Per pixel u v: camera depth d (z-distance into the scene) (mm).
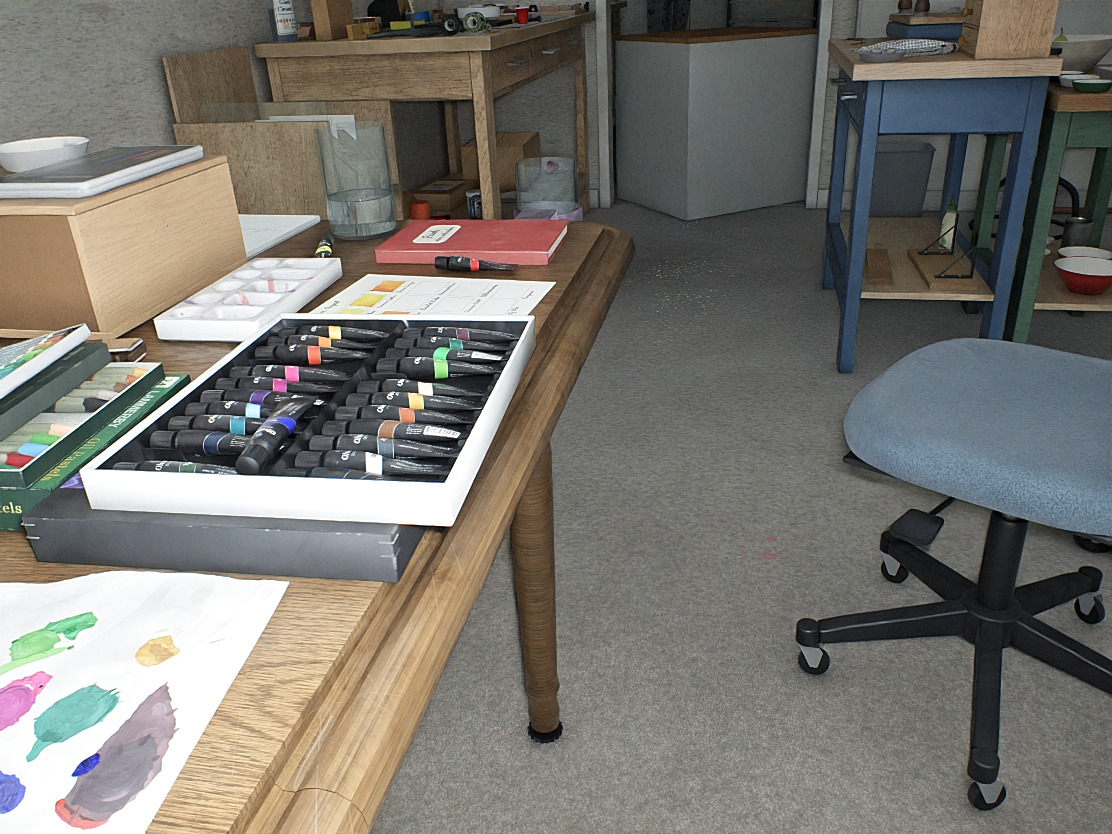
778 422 2250
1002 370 1318
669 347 2739
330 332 642
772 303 3062
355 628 413
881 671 1438
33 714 369
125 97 2148
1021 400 1233
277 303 785
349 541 435
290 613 424
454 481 437
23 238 741
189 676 383
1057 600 1434
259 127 2257
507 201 3707
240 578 451
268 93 2777
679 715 1372
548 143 4389
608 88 4238
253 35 2678
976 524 1803
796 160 4302
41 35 1887
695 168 4051
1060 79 2192
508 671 1476
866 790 1231
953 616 1355
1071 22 3701
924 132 2196
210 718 364
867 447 1166
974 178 4033
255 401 543
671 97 4012
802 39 4063
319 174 2280
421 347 601
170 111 2315
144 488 453
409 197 3528
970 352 1371
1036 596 1392
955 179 2923
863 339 2729
